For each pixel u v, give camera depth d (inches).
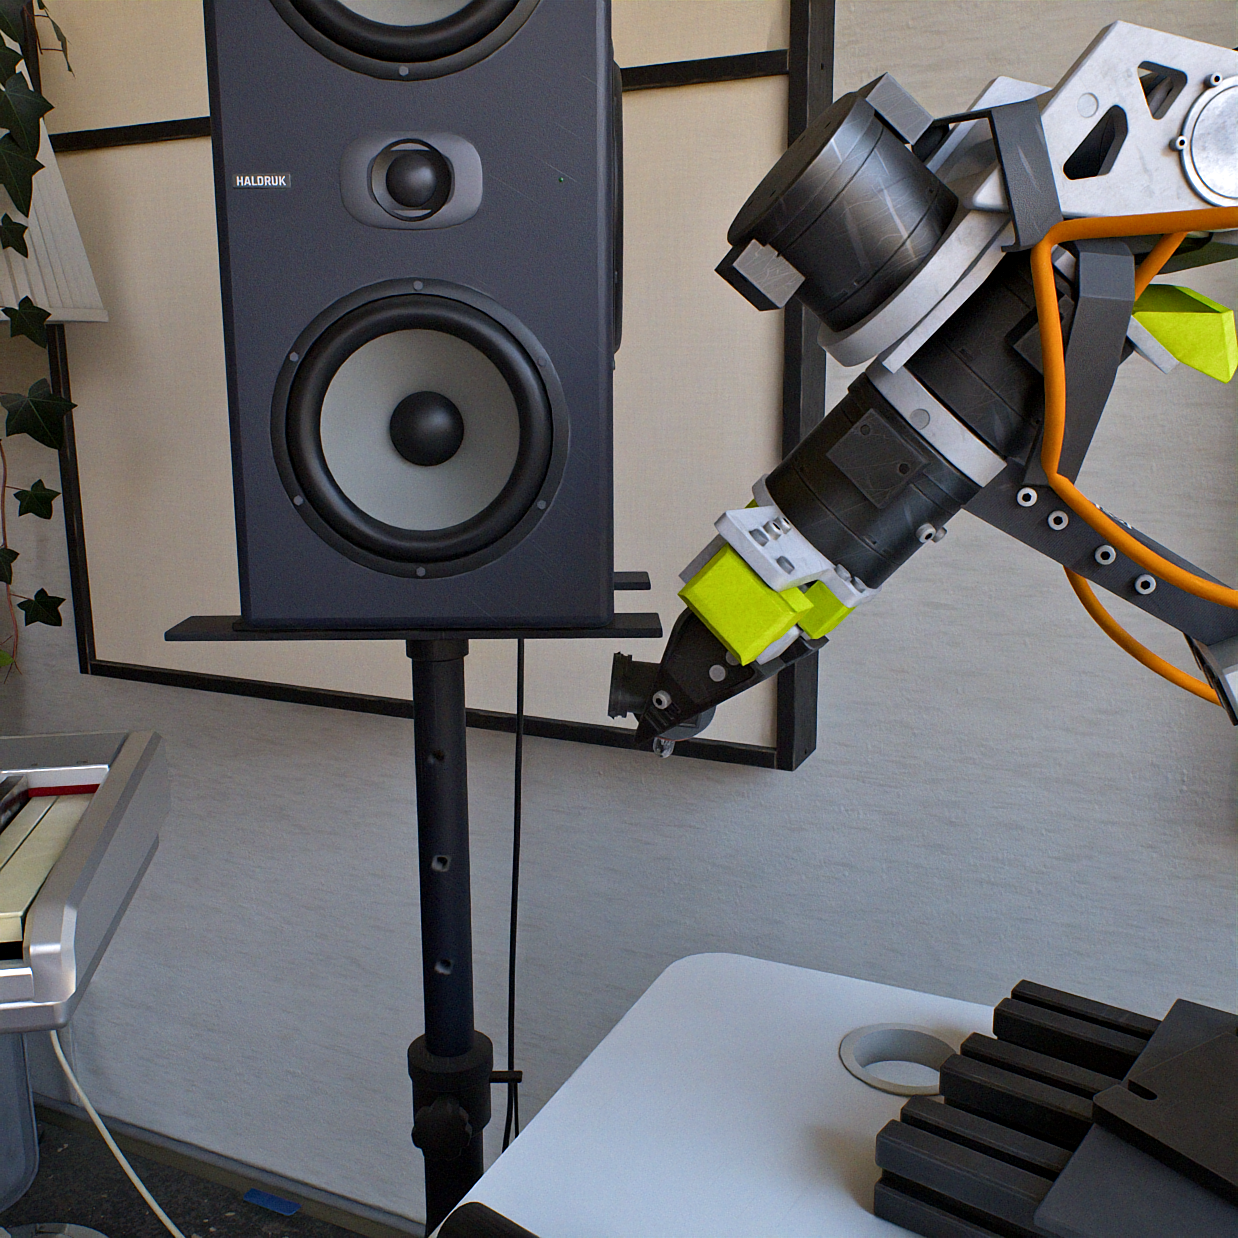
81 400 62.05
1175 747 45.56
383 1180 66.96
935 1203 20.90
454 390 27.58
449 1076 34.08
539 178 25.80
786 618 14.16
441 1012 34.27
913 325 14.60
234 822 66.71
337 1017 66.16
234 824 66.74
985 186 13.92
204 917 69.07
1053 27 42.86
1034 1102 22.17
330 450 27.03
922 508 15.82
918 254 14.49
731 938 55.01
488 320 26.21
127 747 26.64
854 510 15.85
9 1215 69.67
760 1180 22.53
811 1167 22.87
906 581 48.67
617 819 56.38
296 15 25.10
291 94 25.46
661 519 49.61
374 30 25.00
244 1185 71.11
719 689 16.36
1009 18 43.39
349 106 25.51
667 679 16.67
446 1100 33.97
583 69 25.40
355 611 27.52
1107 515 15.80
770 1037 27.20
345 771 62.72
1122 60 13.86
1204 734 45.05
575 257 26.11
